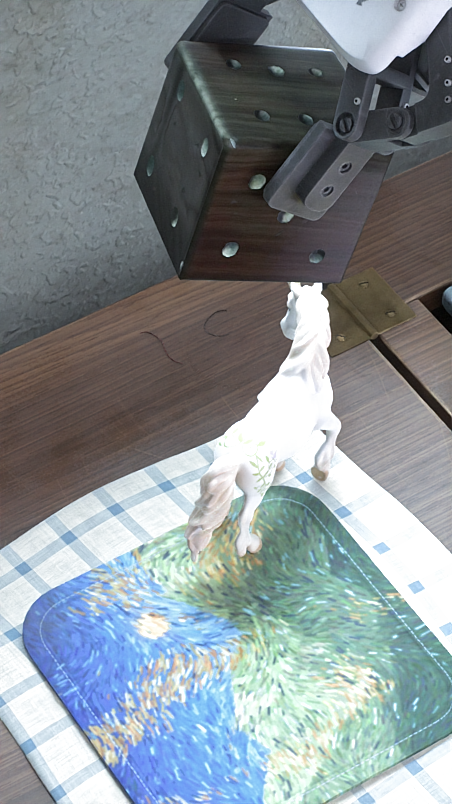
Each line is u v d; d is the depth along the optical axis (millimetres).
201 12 978
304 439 1190
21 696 1155
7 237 1337
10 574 1204
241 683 1157
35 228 1345
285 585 1197
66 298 1400
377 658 1167
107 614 1184
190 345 1310
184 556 1209
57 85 1280
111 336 1314
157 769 1124
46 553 1213
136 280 1425
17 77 1259
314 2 930
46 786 1120
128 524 1226
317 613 1185
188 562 1206
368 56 908
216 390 1288
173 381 1292
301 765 1125
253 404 1281
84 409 1279
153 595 1192
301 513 1227
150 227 1400
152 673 1161
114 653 1168
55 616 1183
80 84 1290
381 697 1151
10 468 1251
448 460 1255
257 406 1184
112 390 1288
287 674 1160
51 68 1269
